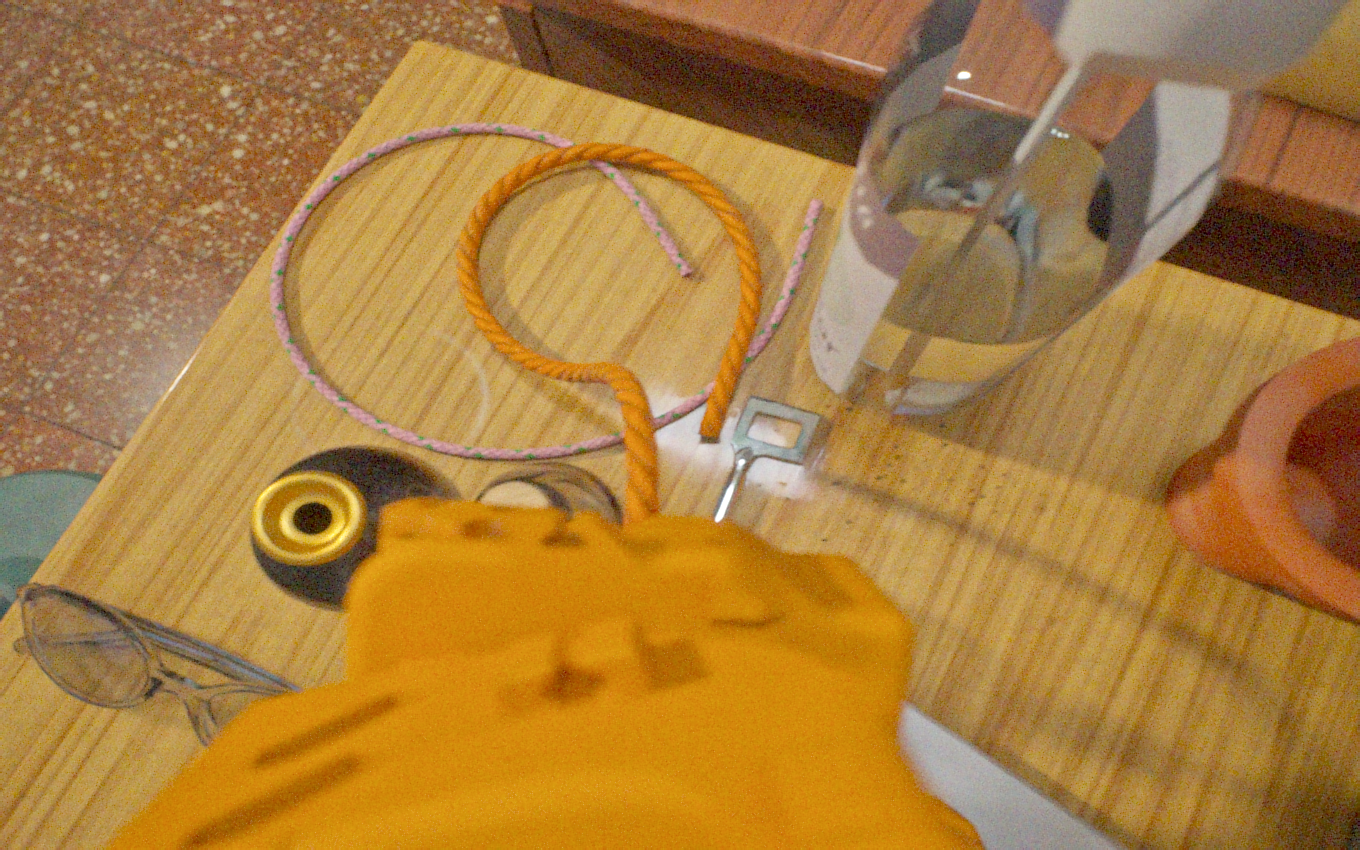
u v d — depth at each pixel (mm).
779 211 334
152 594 308
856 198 193
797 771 66
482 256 335
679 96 407
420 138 345
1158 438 307
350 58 1291
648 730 74
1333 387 231
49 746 297
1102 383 313
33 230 1244
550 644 86
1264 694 285
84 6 1334
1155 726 284
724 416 307
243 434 321
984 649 292
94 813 291
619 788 68
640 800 67
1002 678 290
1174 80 112
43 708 300
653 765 69
